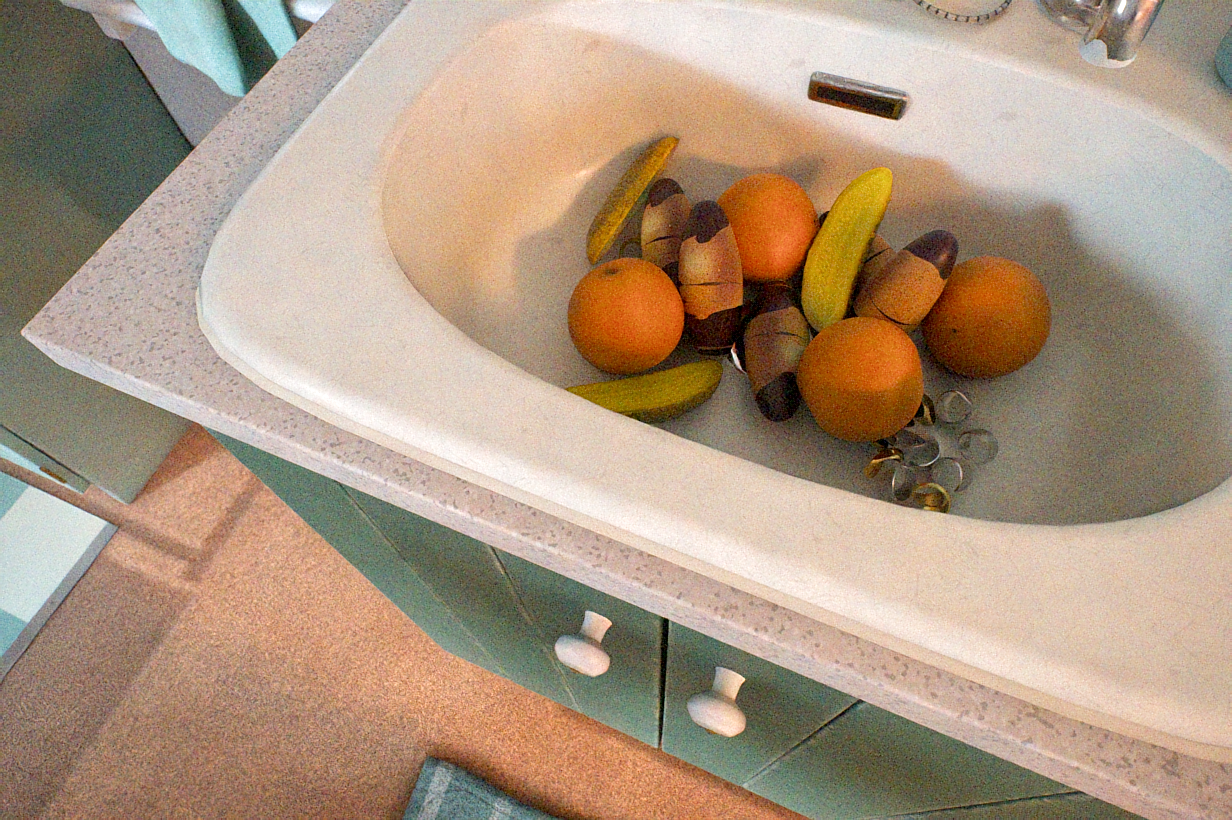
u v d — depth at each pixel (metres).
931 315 0.453
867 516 0.298
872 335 0.410
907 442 0.452
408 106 0.425
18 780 1.090
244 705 1.126
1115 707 0.266
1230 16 0.432
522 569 0.459
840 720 0.449
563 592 0.465
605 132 0.538
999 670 0.275
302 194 0.396
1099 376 0.455
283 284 0.367
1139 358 0.435
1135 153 0.414
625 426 0.322
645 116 0.529
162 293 0.386
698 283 0.463
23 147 0.950
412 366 0.342
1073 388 0.461
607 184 0.557
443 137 0.454
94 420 1.174
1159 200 0.416
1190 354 0.400
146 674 1.154
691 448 0.316
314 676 1.142
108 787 1.080
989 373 0.449
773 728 0.552
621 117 0.530
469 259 0.496
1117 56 0.340
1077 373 0.464
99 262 0.398
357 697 1.125
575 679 0.761
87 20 0.971
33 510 1.292
